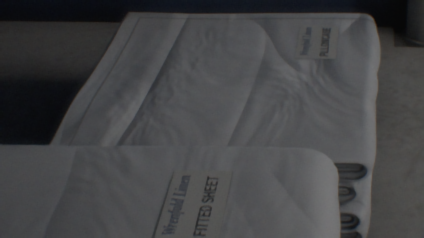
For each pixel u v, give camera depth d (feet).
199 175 1.442
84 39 2.751
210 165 1.469
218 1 2.817
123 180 1.441
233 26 2.246
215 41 2.170
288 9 2.809
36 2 2.909
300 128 1.806
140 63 2.081
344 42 2.134
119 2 2.867
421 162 2.100
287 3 2.799
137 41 2.190
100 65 2.082
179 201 1.382
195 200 1.383
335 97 1.908
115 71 2.055
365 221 1.835
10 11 2.935
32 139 2.251
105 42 2.726
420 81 2.444
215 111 1.877
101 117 1.873
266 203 1.372
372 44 2.128
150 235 1.313
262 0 2.802
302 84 1.963
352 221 1.778
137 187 1.421
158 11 2.861
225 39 2.177
